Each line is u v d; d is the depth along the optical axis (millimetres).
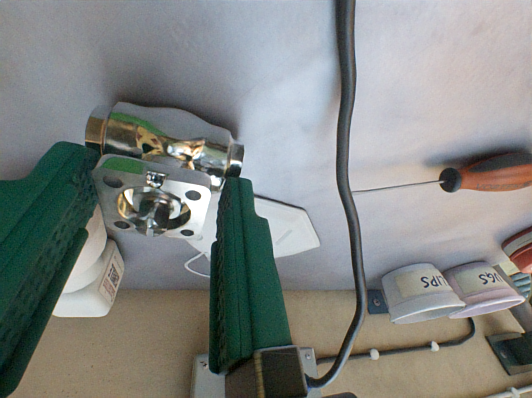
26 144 114
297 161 143
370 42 94
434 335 367
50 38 82
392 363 317
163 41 87
